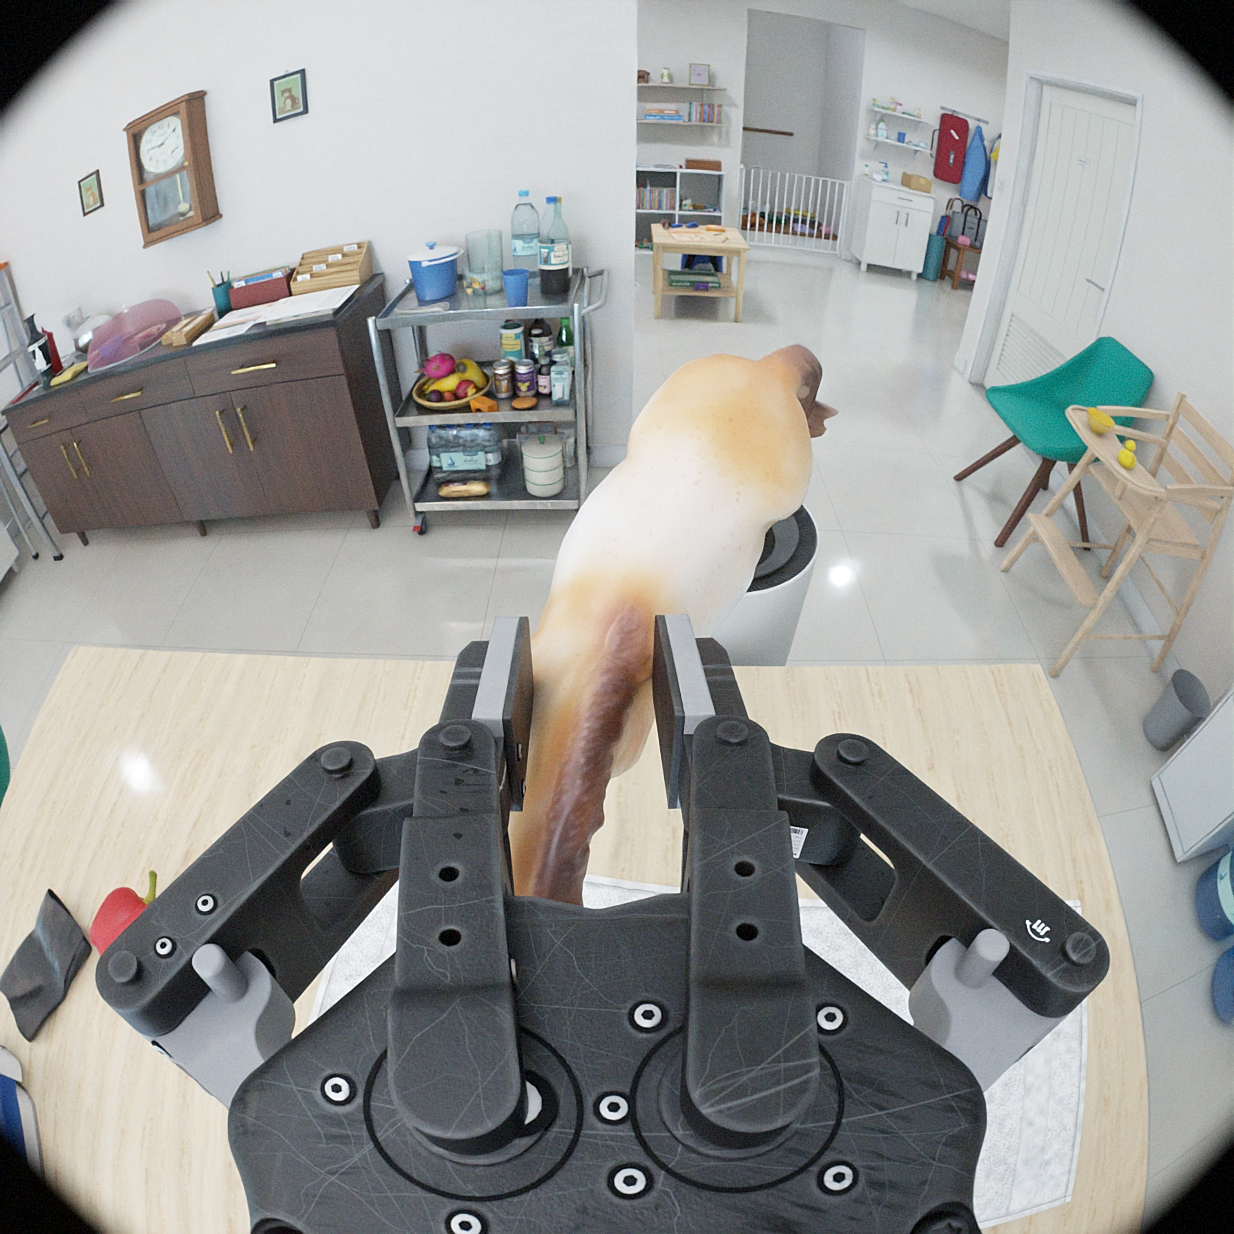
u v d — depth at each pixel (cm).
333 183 160.7
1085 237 197.0
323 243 176.9
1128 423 176.1
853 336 356.7
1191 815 124.5
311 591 202.9
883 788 8.8
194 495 202.6
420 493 217.3
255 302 177.7
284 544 219.9
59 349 185.4
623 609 14.8
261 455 192.0
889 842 8.1
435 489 221.0
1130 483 129.1
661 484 15.6
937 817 8.2
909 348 351.6
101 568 214.1
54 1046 32.1
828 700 64.4
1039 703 63.4
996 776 57.4
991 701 63.8
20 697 165.7
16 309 158.6
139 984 5.2
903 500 239.1
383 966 6.4
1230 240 102.3
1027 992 5.9
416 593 202.1
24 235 137.1
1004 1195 28.1
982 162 385.7
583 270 186.4
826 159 487.7
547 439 208.6
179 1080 34.7
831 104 440.8
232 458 191.9
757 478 15.5
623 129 154.1
